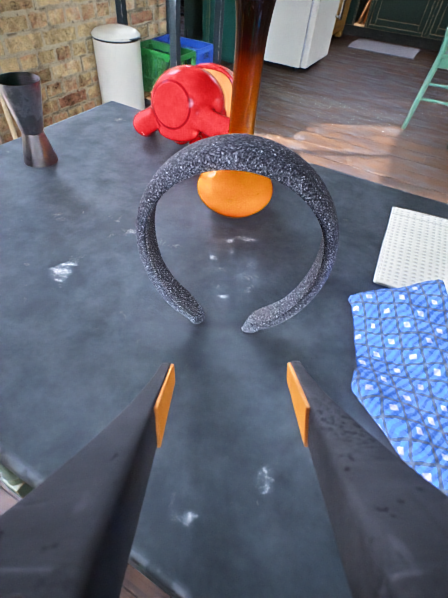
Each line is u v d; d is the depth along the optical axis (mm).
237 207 393
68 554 60
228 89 509
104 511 70
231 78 504
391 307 320
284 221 430
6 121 1915
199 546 208
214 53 2534
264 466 240
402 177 2195
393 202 473
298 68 3557
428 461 233
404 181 2163
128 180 470
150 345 299
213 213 432
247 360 294
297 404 119
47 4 1865
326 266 244
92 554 62
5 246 369
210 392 273
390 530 63
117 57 2065
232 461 240
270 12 303
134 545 207
